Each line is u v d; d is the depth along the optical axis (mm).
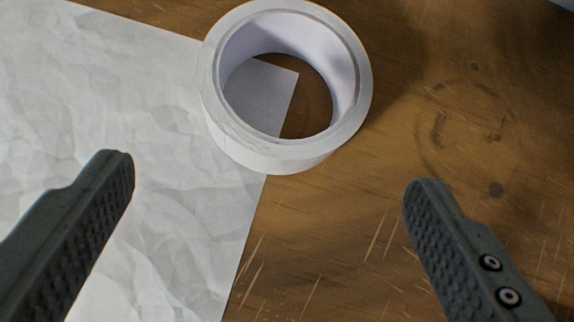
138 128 219
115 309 194
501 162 247
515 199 242
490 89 259
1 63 216
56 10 229
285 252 214
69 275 79
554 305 228
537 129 257
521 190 244
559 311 228
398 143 240
